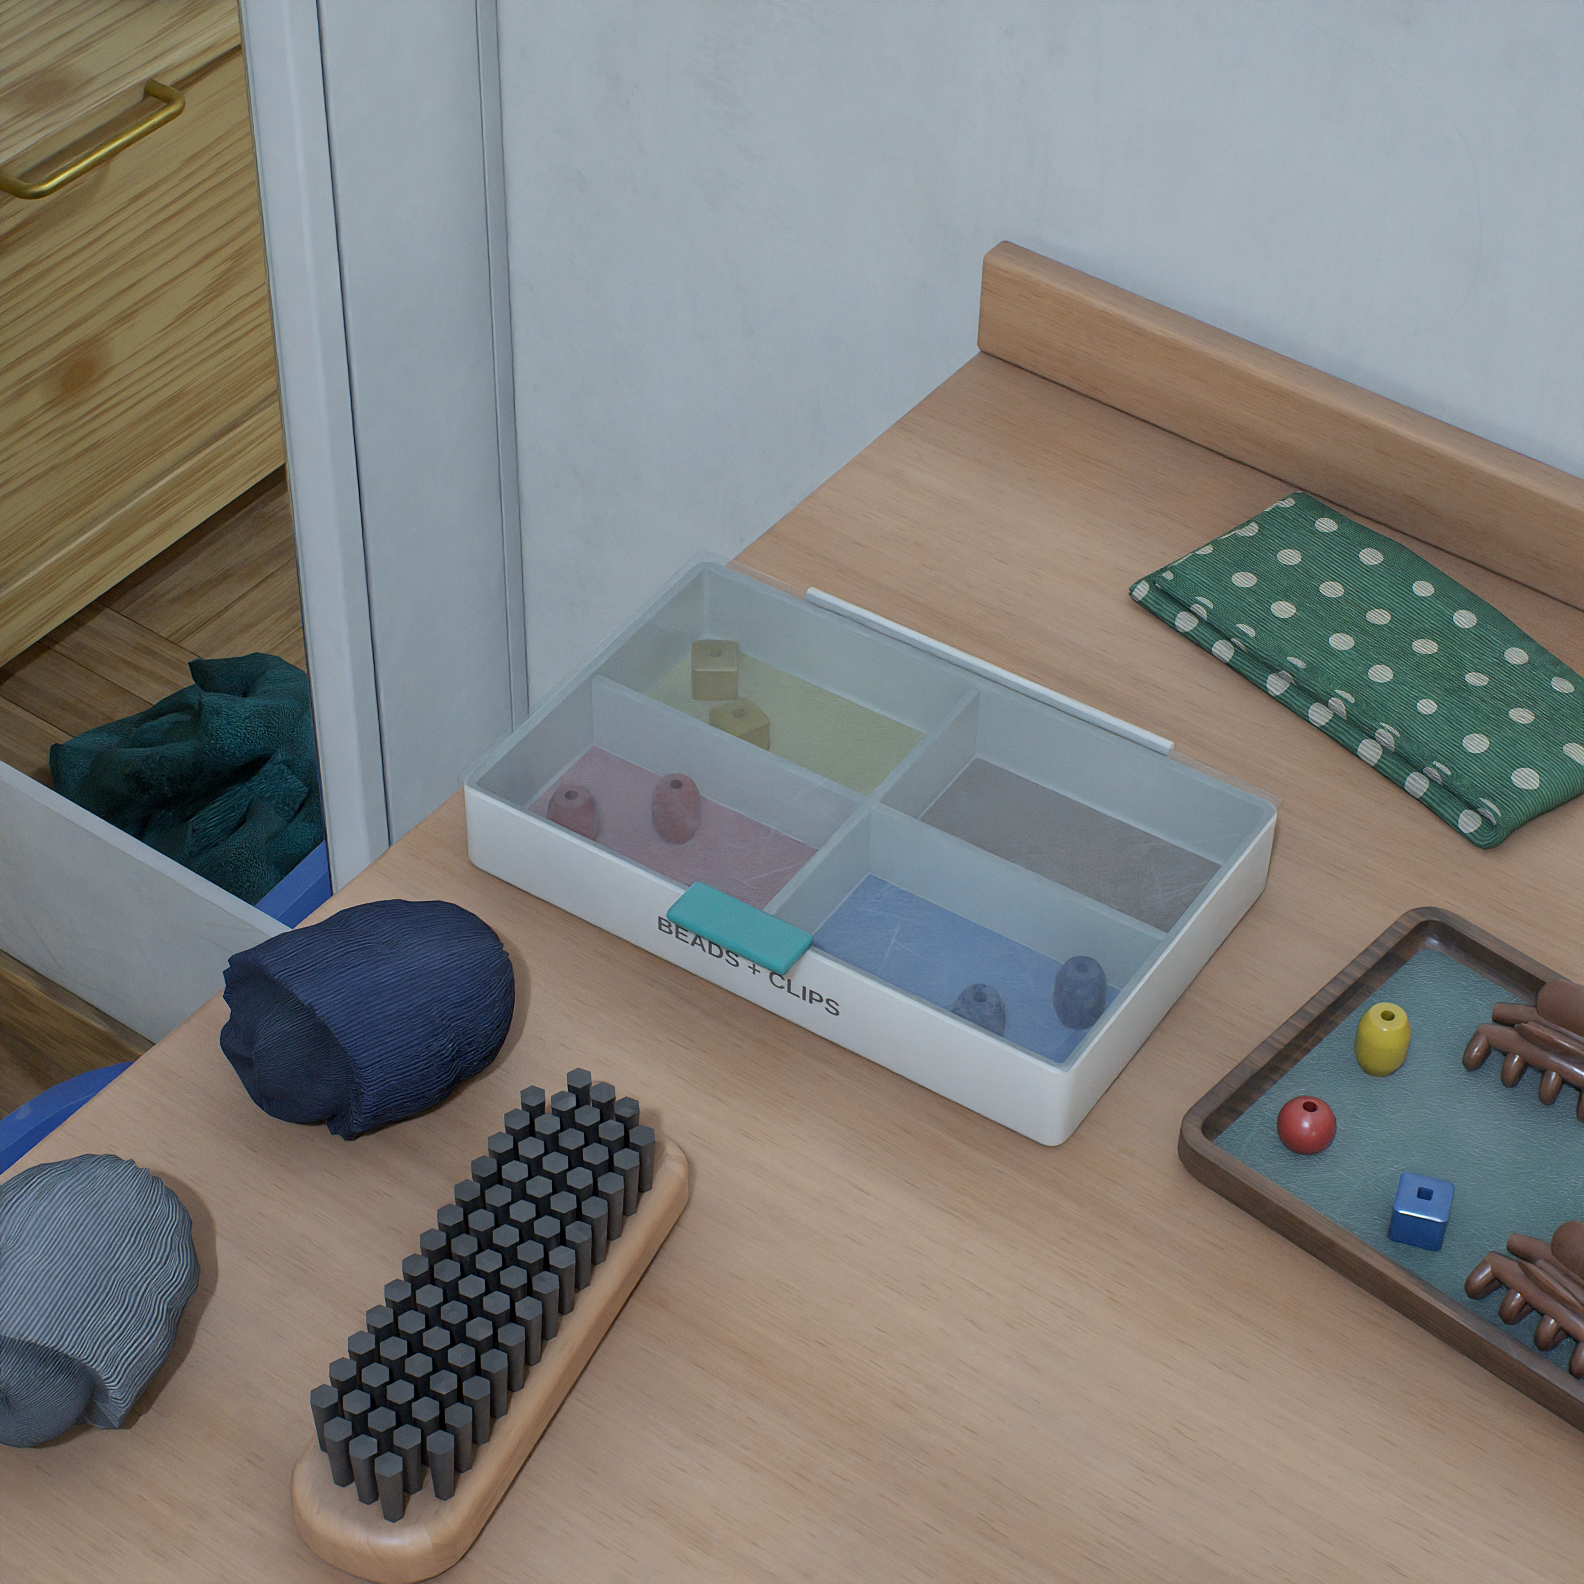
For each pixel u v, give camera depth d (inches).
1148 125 48.86
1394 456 47.89
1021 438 50.16
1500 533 47.51
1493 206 46.03
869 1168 39.79
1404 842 44.00
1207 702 45.93
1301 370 48.54
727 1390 37.41
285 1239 38.84
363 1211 39.17
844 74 51.89
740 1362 37.69
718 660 45.17
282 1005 38.95
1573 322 46.31
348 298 55.67
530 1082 40.67
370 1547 34.94
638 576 61.93
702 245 55.95
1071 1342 37.98
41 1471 36.45
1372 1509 36.42
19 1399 35.33
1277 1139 39.93
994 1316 38.23
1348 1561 35.93
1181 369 49.39
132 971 82.73
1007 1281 38.60
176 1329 36.73
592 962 42.15
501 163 57.60
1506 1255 38.72
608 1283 37.45
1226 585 46.84
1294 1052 40.83
